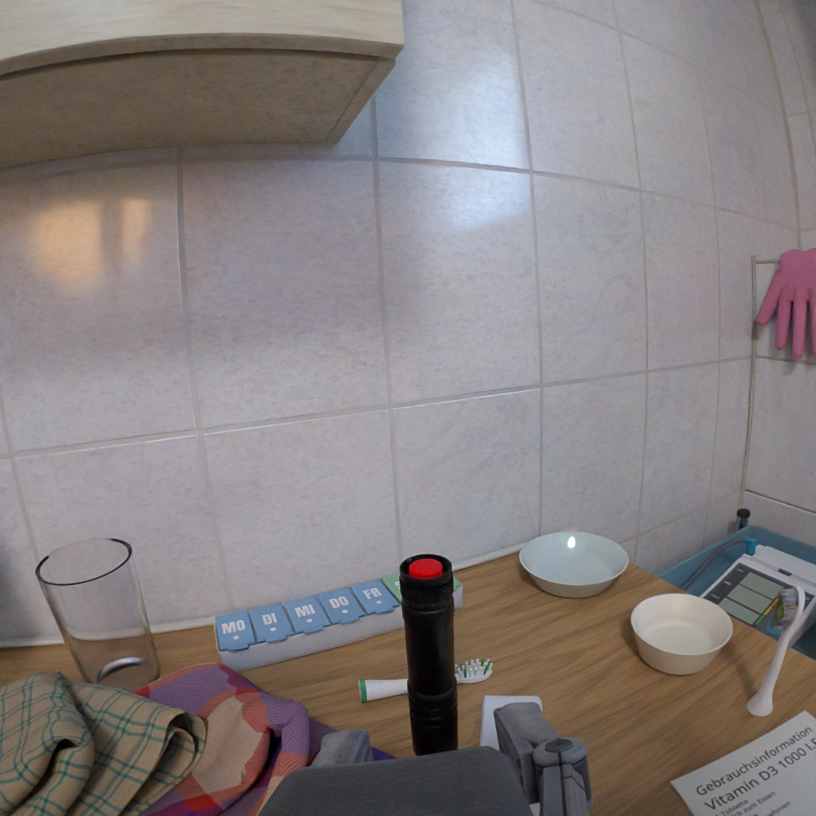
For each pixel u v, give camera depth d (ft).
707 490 1.937
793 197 2.014
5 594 0.954
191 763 0.582
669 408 1.743
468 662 0.993
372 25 0.665
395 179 1.217
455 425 1.385
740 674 0.796
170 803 0.479
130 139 0.892
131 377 1.041
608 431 1.624
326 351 1.216
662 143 1.572
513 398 1.449
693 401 1.801
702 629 0.946
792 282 1.655
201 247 1.063
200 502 1.143
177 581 1.141
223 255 1.085
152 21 0.537
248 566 1.211
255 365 1.153
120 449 1.050
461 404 1.383
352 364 1.247
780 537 1.763
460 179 1.286
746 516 1.901
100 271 0.978
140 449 1.070
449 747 0.672
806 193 1.955
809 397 1.693
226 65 0.670
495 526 1.492
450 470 1.400
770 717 0.654
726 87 1.713
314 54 0.691
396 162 1.212
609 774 0.639
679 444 1.800
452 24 1.204
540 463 1.526
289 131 1.019
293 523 1.243
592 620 1.093
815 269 1.546
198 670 0.815
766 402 1.908
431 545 1.413
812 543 1.689
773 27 1.778
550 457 1.537
